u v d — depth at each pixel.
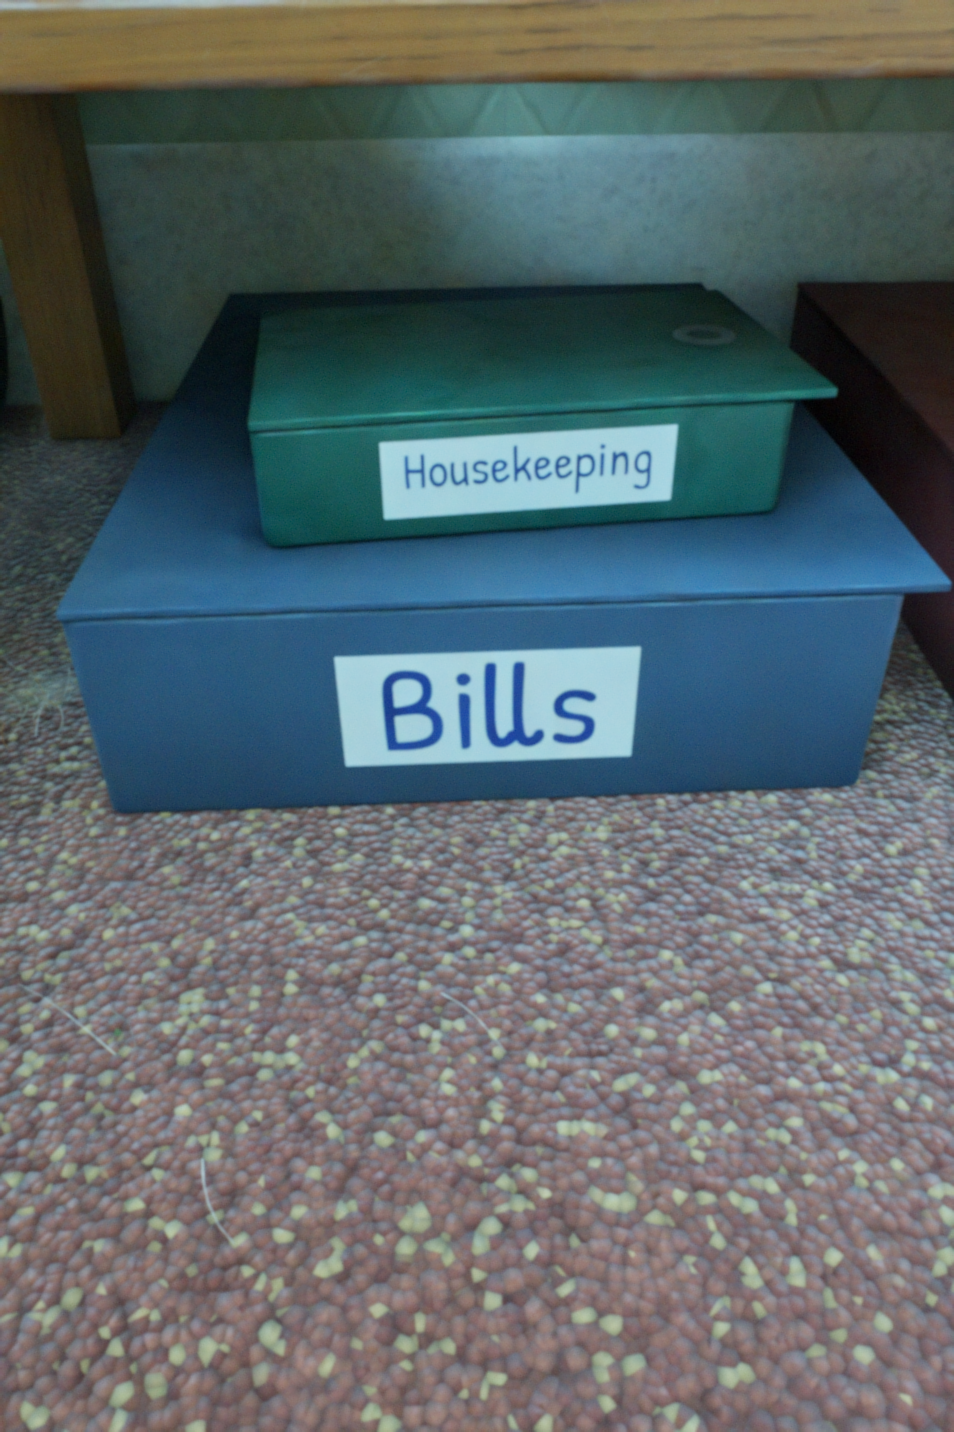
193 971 0.288
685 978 0.285
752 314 0.633
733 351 0.349
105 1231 0.230
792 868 0.318
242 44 0.228
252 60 0.230
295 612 0.301
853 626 0.311
